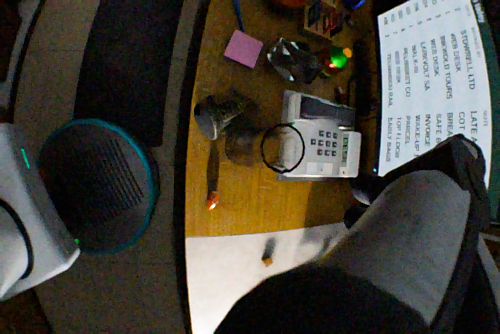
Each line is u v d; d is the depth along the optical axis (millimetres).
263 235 489
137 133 968
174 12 985
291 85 499
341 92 550
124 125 933
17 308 372
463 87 290
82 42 770
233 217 454
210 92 416
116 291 913
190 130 404
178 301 1091
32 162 229
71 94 780
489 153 247
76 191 641
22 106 625
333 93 560
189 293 412
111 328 869
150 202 793
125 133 737
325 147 515
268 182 487
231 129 413
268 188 488
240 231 463
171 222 1073
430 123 363
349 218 132
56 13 644
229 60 428
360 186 113
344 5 573
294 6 463
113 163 716
